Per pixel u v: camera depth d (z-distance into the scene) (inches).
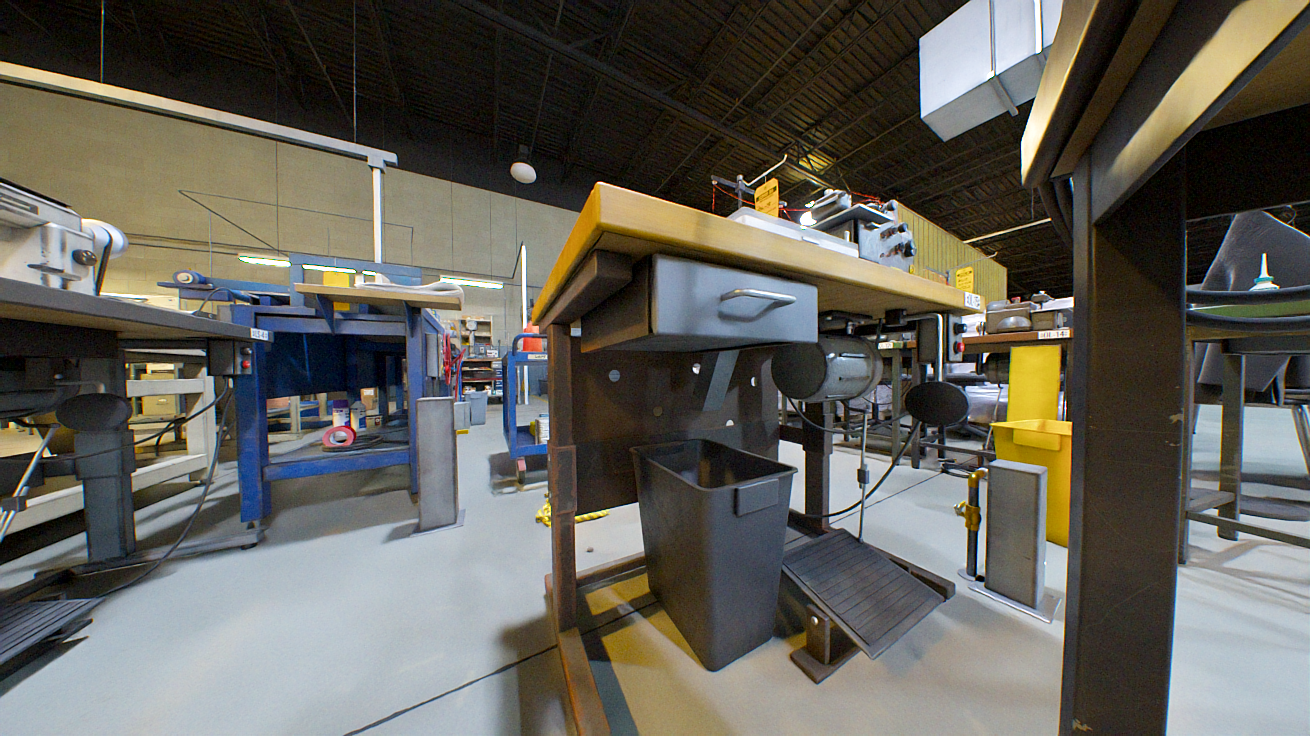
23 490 25.37
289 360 55.40
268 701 20.86
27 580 33.17
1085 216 6.81
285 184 240.98
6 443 111.65
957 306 24.66
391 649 25.07
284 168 240.41
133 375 191.51
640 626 27.29
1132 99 5.03
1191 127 3.84
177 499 56.63
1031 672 22.24
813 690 21.48
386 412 101.94
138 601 30.23
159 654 24.32
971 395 103.27
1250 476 60.63
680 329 12.92
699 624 23.19
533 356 63.13
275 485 63.86
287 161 241.13
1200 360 48.94
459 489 60.72
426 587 32.55
